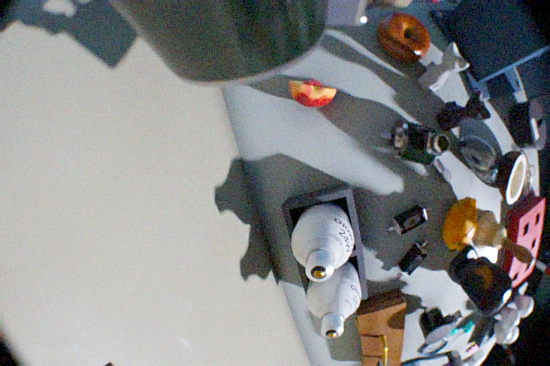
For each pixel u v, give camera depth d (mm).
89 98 99
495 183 190
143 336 88
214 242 210
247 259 264
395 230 262
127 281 100
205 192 223
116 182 117
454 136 221
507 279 94
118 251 103
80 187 87
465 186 220
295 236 221
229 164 298
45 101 61
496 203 190
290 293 345
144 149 152
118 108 128
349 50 264
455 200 230
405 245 269
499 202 186
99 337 58
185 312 135
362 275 250
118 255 101
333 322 169
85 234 83
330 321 172
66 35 66
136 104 149
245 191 324
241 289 226
